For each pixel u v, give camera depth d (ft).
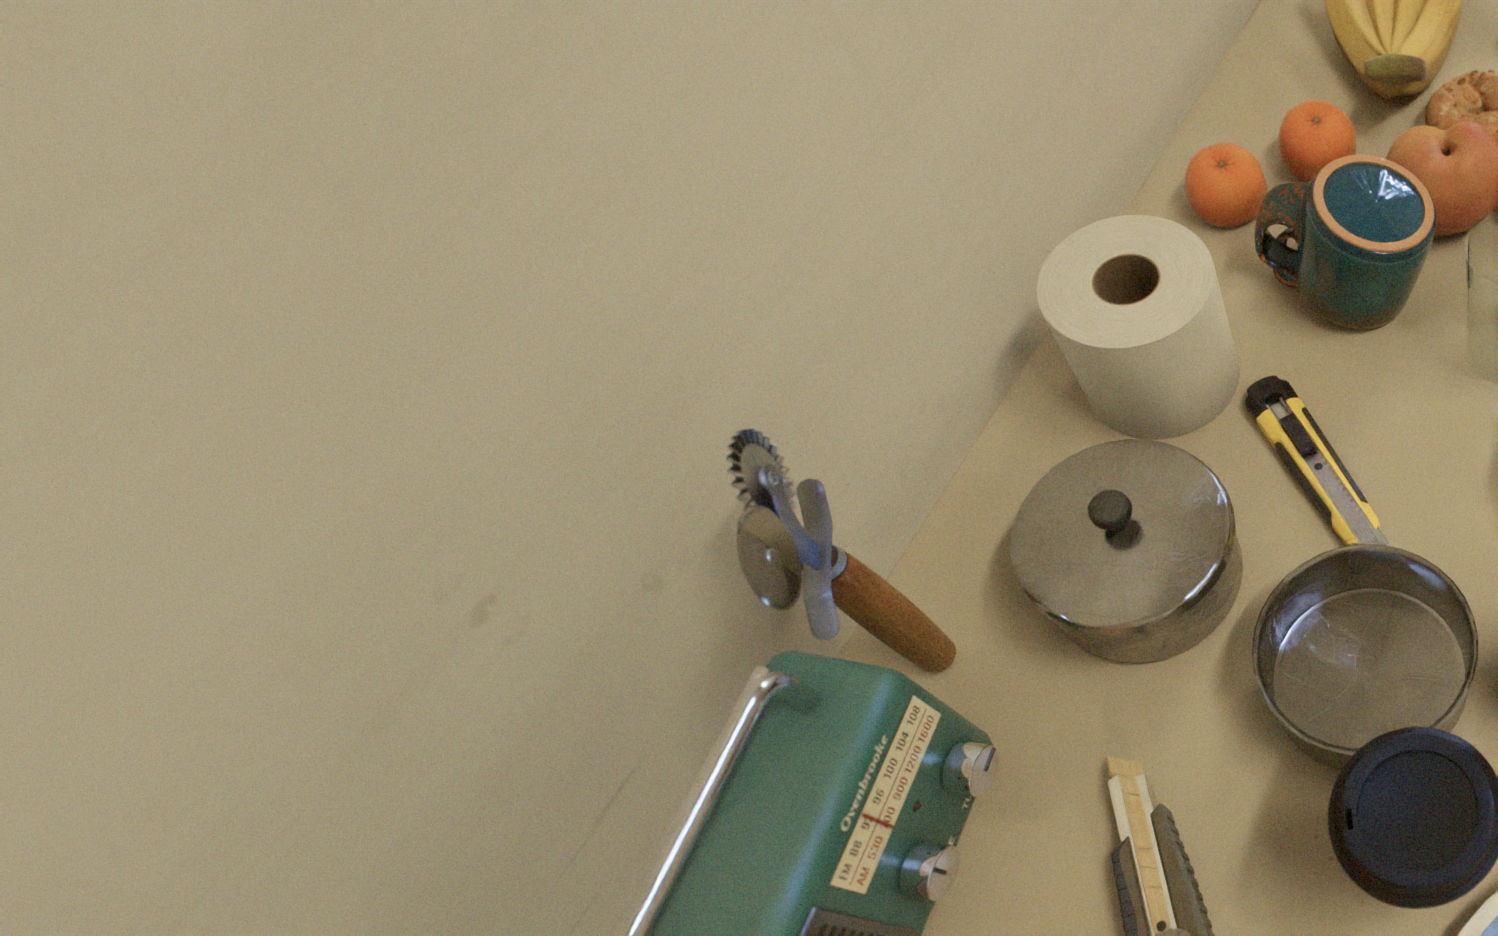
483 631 1.352
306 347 1.084
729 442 1.646
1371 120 2.668
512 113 1.208
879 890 1.527
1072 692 1.920
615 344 1.413
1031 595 1.783
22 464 0.913
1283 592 1.839
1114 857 1.713
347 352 1.120
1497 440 2.203
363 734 1.248
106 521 0.976
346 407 1.134
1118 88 2.440
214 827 1.129
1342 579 1.960
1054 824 1.805
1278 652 1.949
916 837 1.607
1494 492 2.141
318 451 1.121
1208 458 2.169
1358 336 2.330
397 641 1.254
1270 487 2.138
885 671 1.500
